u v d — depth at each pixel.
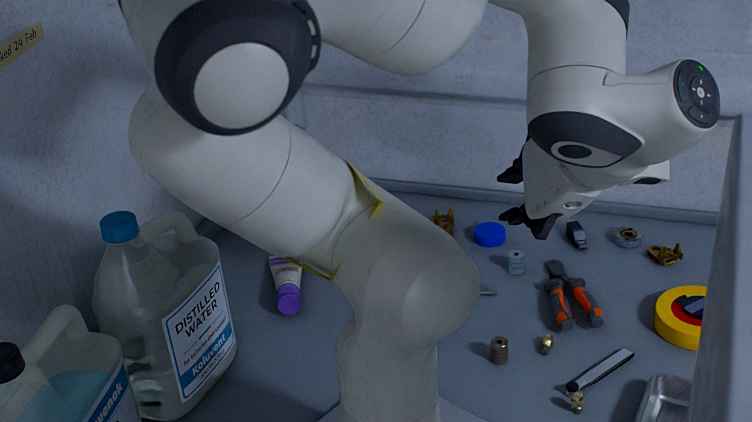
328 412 1.289
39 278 1.252
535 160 1.141
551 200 1.108
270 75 0.665
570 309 1.440
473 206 1.700
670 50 1.472
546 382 1.311
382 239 0.907
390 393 1.016
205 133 0.754
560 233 1.611
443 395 1.302
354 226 0.935
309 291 1.520
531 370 1.333
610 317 1.418
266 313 1.480
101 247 1.378
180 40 0.647
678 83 0.902
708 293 0.722
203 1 0.653
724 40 1.439
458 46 0.788
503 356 1.338
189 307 1.248
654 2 1.439
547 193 1.114
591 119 0.904
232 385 1.347
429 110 1.657
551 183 1.105
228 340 1.362
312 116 1.736
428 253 0.883
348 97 1.690
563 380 1.312
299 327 1.446
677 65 0.911
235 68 0.650
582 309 1.438
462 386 1.315
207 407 1.312
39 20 1.186
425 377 1.025
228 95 0.659
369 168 1.762
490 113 1.625
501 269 1.536
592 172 1.029
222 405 1.314
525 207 1.163
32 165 1.210
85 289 1.353
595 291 1.473
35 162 1.215
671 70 0.907
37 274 1.247
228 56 0.646
